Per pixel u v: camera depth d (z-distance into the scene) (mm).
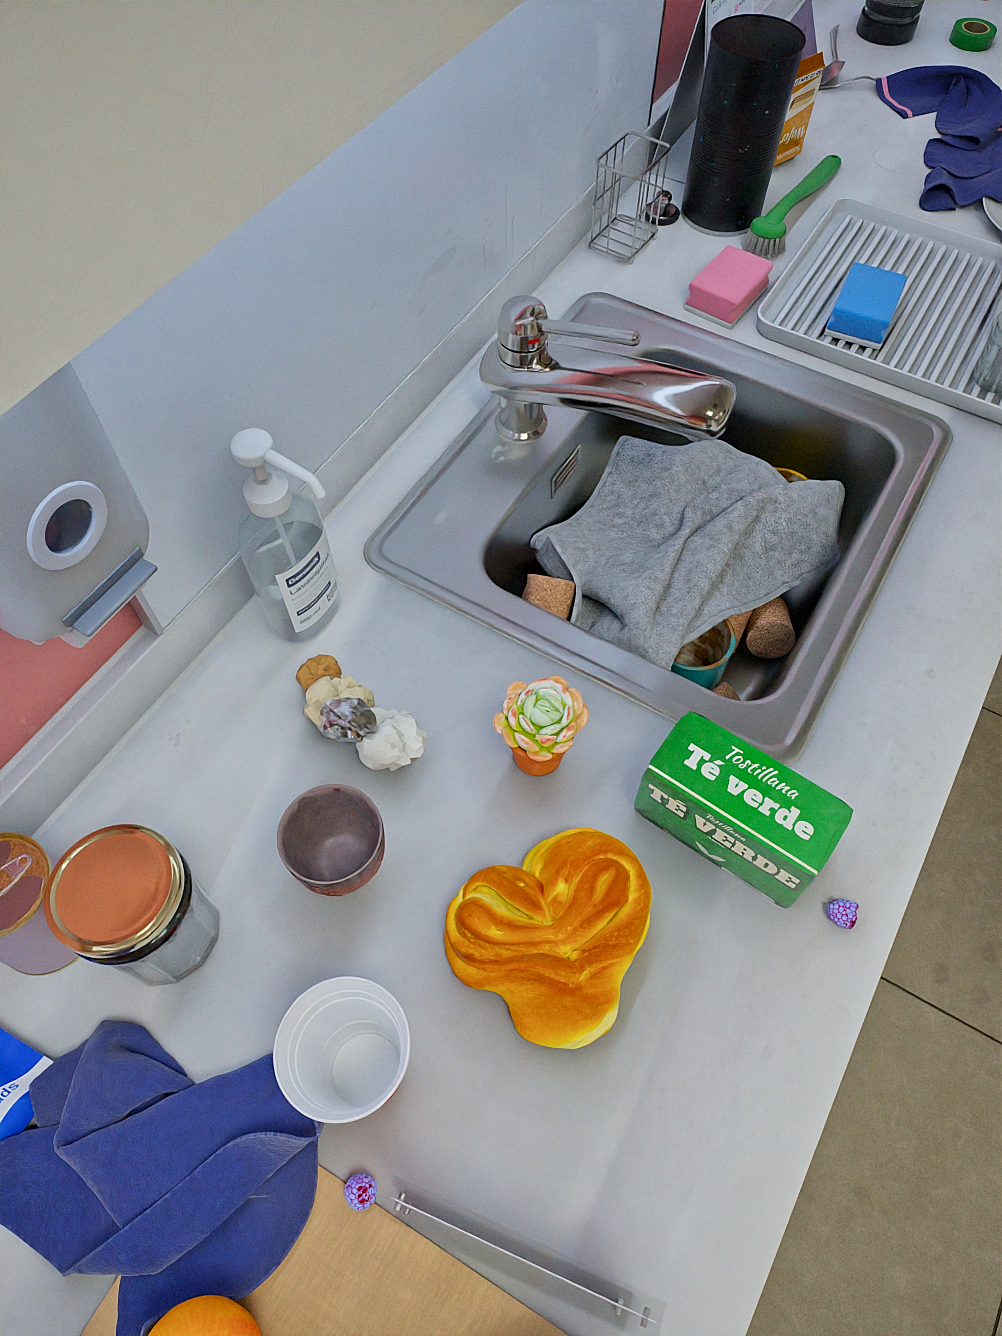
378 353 828
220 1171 565
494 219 901
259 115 180
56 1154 583
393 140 710
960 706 768
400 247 783
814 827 630
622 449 1009
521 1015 612
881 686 778
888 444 938
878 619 815
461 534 864
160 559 693
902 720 761
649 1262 563
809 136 1229
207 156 173
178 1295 548
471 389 970
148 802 723
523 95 845
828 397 962
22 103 138
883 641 802
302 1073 553
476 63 759
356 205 706
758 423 1017
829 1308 1270
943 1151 1371
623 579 884
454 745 749
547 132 916
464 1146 596
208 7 159
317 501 847
